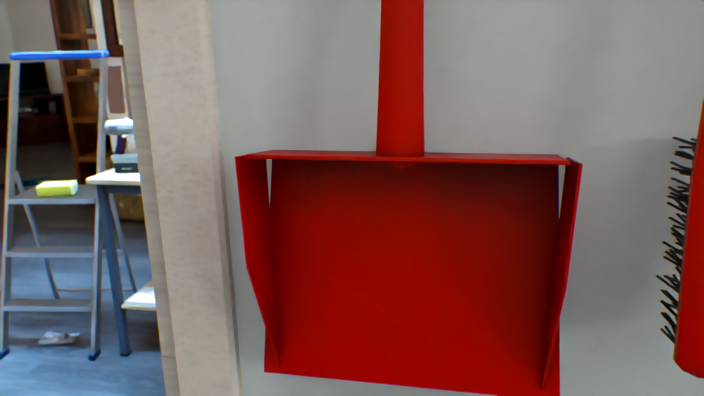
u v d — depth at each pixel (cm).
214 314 50.9
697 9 38.2
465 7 41.1
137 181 234.0
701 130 35.1
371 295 46.0
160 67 45.8
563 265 38.6
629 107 40.7
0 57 771.1
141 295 260.1
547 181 42.1
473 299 44.3
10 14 780.0
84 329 286.1
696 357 37.1
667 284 40.1
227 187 48.7
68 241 408.8
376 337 46.3
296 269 47.0
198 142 46.9
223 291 50.1
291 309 47.5
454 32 41.7
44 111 803.0
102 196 241.5
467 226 43.7
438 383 45.8
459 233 43.9
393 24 38.0
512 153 43.1
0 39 770.2
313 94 45.1
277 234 46.9
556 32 40.3
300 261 46.8
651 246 42.9
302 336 47.7
